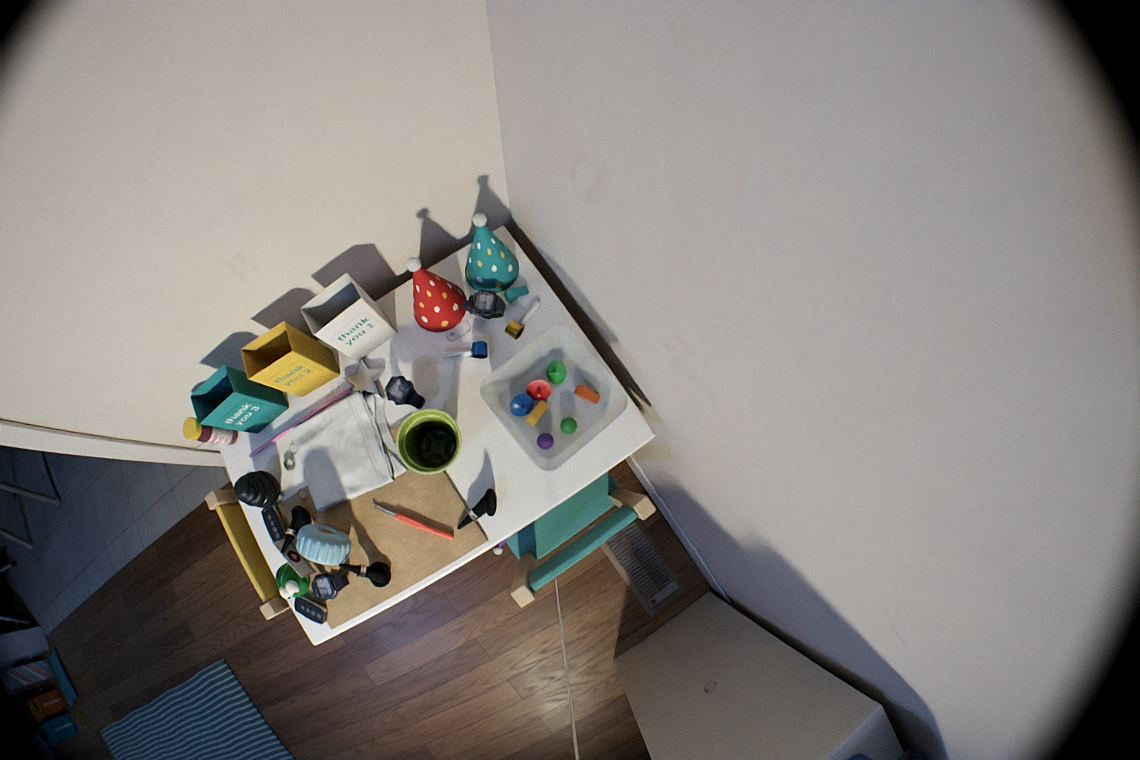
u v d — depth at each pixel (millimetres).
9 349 207
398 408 619
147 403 476
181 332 436
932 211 122
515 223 749
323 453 590
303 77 286
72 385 324
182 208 305
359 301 507
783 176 195
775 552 498
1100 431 69
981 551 157
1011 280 98
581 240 525
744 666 615
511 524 579
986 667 157
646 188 327
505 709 905
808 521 374
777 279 251
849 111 132
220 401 533
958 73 75
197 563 969
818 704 407
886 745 298
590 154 369
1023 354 104
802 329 254
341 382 628
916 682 261
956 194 107
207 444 696
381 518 572
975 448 148
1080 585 79
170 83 196
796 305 247
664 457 762
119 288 305
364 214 515
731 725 485
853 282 191
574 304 724
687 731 533
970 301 124
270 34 225
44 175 152
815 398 277
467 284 673
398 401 571
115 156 203
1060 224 66
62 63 104
